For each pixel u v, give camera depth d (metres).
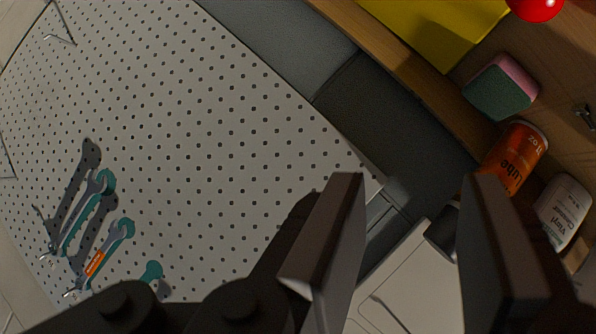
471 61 0.346
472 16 0.265
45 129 0.469
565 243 0.306
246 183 0.442
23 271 0.475
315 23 0.463
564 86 0.241
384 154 0.447
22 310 0.472
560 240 0.307
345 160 0.436
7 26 0.511
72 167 0.461
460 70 0.381
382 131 0.449
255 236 0.437
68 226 0.434
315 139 0.439
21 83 0.480
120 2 0.472
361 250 0.070
